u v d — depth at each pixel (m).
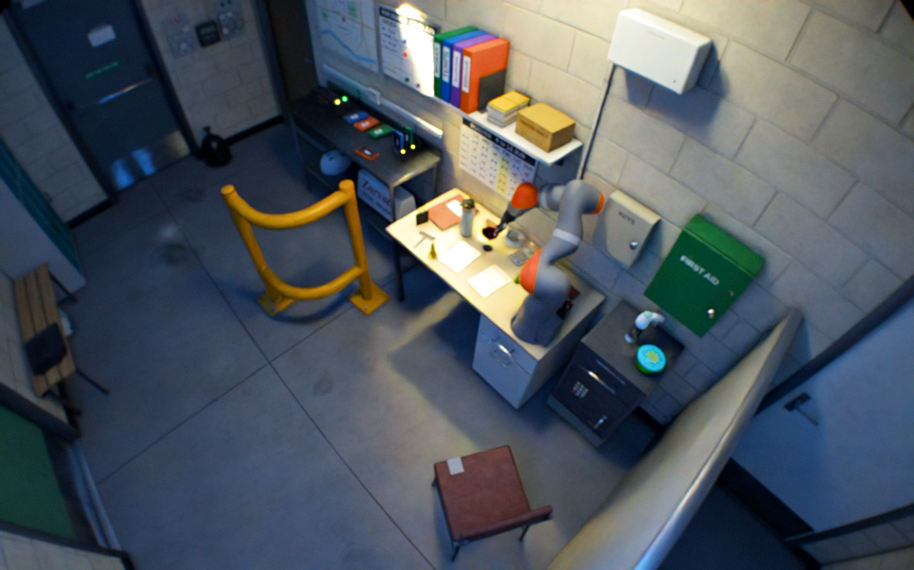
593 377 2.200
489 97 2.013
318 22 2.940
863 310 1.307
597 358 2.087
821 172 1.204
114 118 3.423
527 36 1.785
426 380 2.845
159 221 3.645
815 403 1.658
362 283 3.003
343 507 2.343
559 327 2.115
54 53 2.698
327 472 2.457
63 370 2.244
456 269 2.443
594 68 1.646
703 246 1.575
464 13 1.956
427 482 2.455
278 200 3.836
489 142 2.365
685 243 1.633
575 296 2.358
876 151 1.031
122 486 2.285
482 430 2.658
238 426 2.584
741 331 1.799
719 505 2.391
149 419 2.558
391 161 2.767
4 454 1.646
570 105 1.845
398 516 2.332
